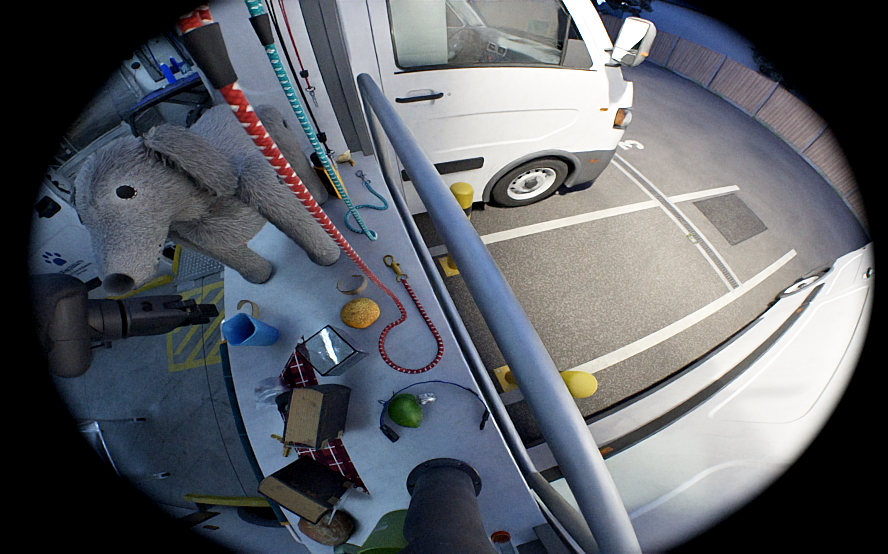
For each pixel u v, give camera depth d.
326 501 0.260
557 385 0.218
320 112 0.996
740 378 0.876
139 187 0.148
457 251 0.293
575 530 0.246
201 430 0.954
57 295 0.106
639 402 1.250
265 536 0.491
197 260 1.464
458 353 0.485
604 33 0.833
